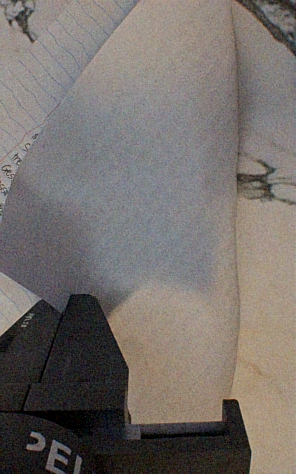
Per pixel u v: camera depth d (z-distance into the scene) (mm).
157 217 213
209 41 198
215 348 218
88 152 209
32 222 199
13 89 241
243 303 254
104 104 200
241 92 245
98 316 192
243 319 254
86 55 243
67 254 218
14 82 241
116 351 168
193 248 212
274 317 254
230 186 216
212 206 210
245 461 124
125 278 224
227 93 208
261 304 254
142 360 225
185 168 206
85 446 120
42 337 178
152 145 205
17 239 185
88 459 118
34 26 245
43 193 206
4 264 171
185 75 196
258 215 250
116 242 222
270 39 242
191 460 124
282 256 251
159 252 216
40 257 195
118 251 223
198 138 203
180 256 213
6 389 140
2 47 246
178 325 218
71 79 242
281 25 241
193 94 199
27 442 109
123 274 224
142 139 205
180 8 188
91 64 194
